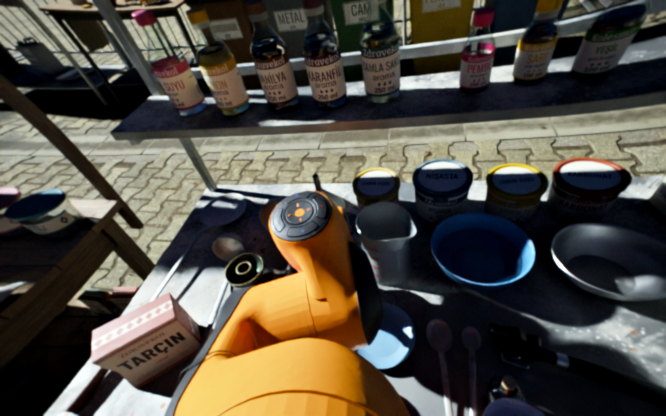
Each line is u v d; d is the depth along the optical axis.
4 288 0.918
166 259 0.856
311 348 0.173
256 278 0.704
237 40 2.965
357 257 0.381
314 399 0.128
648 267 0.626
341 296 0.349
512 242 0.676
